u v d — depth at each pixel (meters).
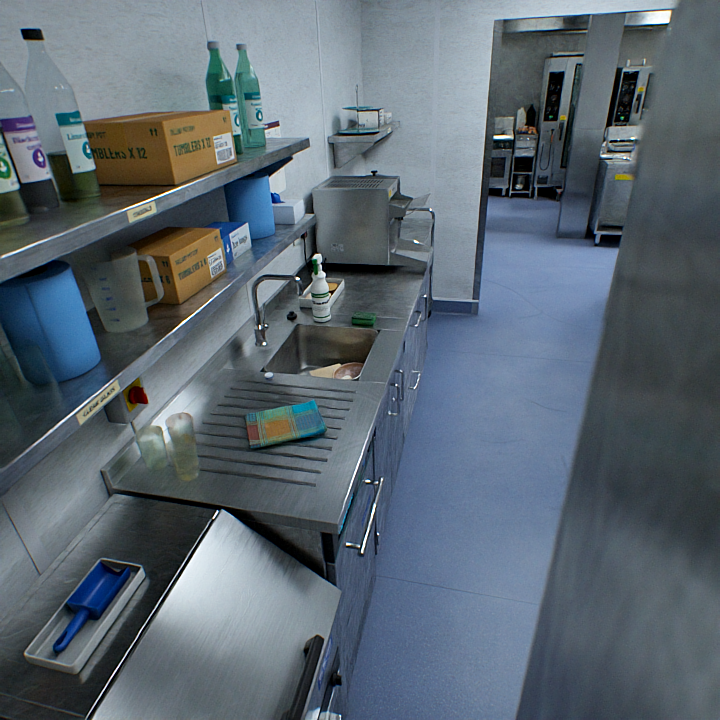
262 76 2.068
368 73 3.590
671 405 0.169
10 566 1.090
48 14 1.069
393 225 2.895
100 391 0.919
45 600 1.067
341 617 1.462
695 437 0.149
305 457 1.429
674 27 0.203
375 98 3.658
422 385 3.384
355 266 2.815
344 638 1.528
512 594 2.026
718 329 0.141
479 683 1.739
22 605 1.058
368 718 1.658
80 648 0.970
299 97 2.477
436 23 3.351
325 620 1.229
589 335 3.912
